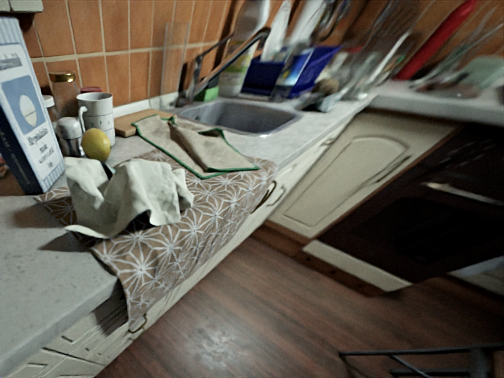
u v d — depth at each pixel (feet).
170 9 1.506
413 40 2.669
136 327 2.116
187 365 3.067
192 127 1.550
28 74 0.790
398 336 3.298
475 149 2.114
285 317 3.539
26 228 0.856
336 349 3.183
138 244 0.757
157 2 1.419
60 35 1.195
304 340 3.280
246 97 2.284
